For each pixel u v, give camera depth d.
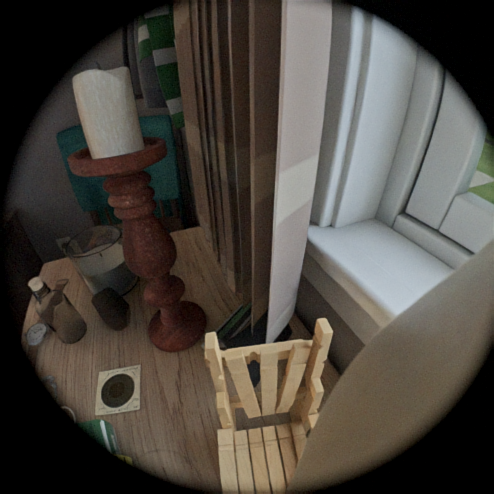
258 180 0.130
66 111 0.744
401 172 0.188
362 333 0.190
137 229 0.183
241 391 0.134
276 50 0.102
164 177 0.934
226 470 0.118
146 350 0.261
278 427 0.162
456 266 0.162
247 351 0.131
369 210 0.217
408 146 0.176
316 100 0.105
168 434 0.190
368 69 0.133
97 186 0.872
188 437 0.189
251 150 0.108
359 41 0.125
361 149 0.169
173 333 0.265
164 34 0.367
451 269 0.164
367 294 0.149
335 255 0.178
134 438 0.183
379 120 0.160
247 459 0.143
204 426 0.198
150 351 0.260
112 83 0.120
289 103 0.088
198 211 0.332
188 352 0.262
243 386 0.132
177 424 0.198
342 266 0.169
